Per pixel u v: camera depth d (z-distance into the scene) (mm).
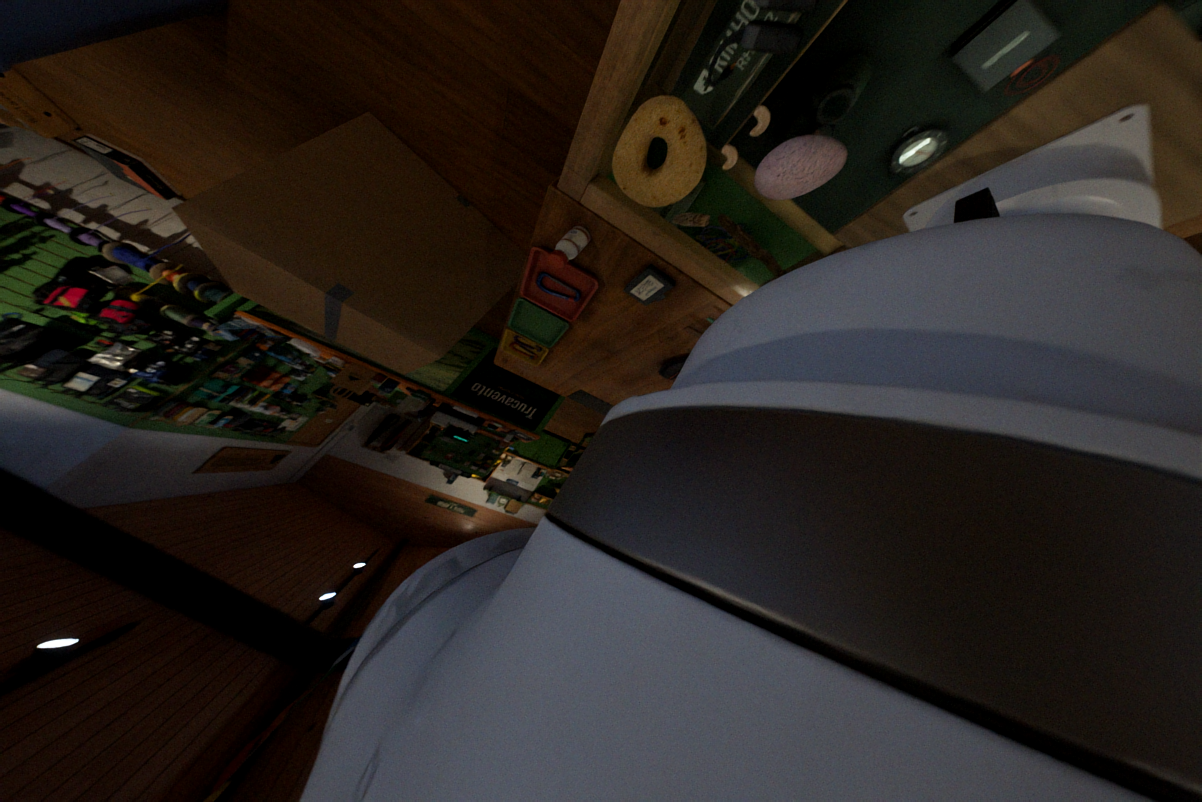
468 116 1153
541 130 1112
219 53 1257
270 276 1233
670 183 367
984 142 268
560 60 917
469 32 928
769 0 240
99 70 1555
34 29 824
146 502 2666
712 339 67
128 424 2106
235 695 1750
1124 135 238
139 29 983
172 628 1868
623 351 830
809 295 51
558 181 464
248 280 1378
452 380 2722
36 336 1911
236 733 1596
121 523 2319
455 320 1505
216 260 1276
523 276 678
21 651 1389
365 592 3238
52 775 1146
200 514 2951
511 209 1482
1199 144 233
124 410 2095
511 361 1189
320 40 1086
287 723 1746
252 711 1729
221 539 2817
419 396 2560
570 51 891
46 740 1210
